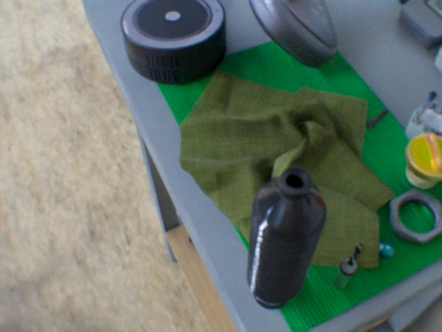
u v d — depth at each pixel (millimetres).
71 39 1873
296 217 290
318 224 303
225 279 448
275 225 294
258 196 306
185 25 552
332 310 427
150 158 943
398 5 663
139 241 1401
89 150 1578
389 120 544
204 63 558
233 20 643
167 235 1190
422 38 610
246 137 522
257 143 522
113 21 646
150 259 1370
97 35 648
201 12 566
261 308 433
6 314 1278
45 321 1270
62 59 1813
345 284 431
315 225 302
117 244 1396
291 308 429
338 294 435
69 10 1974
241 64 593
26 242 1399
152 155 555
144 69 561
